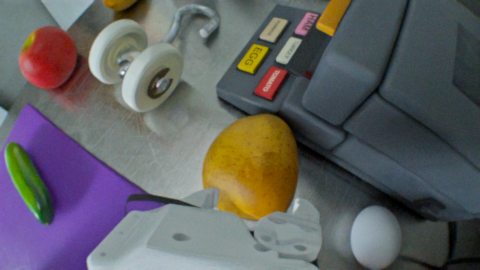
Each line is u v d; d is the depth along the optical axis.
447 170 0.141
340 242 0.228
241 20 0.296
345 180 0.244
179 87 0.271
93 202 0.225
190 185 0.243
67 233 0.216
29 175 0.206
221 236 0.071
